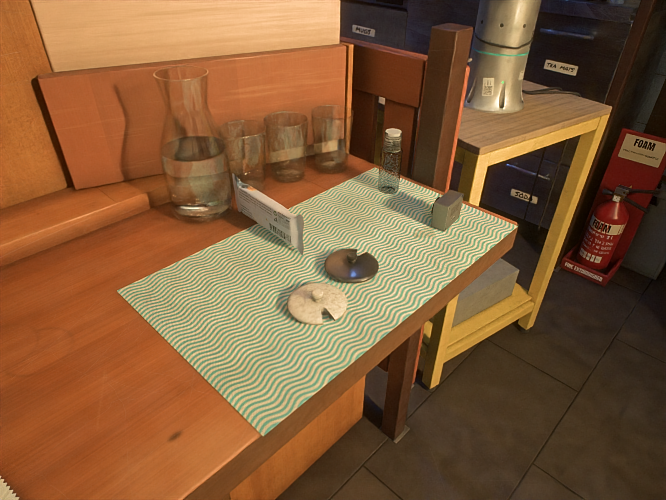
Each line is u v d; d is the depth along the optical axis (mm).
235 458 396
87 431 409
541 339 1523
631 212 1720
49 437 404
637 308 1652
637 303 1673
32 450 394
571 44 1538
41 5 587
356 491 1113
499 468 1165
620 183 1705
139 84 661
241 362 473
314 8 744
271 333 506
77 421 417
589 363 1444
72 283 569
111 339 496
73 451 394
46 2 587
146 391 444
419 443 1216
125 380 454
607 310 1641
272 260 612
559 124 1025
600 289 1733
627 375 1409
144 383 451
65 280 573
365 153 942
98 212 656
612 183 1724
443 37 665
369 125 904
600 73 1515
